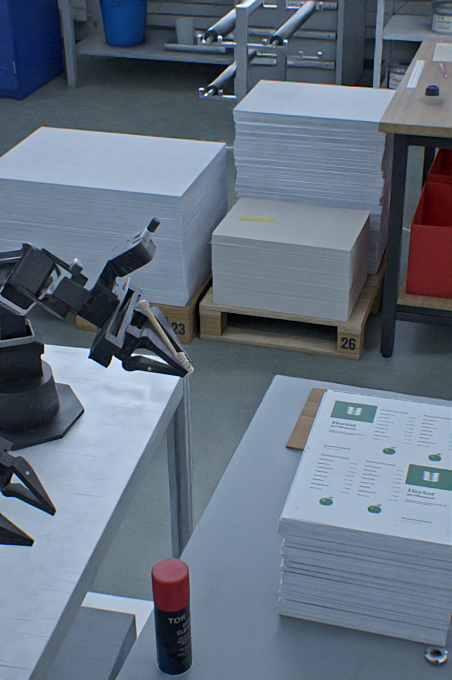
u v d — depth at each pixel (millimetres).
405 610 1341
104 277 1266
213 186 3735
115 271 1241
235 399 3351
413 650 1345
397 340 3654
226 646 1354
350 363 3529
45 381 1851
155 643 1360
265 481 1643
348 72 5851
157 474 3025
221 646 1354
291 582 1371
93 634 2158
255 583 1451
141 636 1371
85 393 1969
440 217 3691
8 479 1329
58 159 3705
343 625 1380
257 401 3340
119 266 1233
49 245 3635
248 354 3586
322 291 3476
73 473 1762
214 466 3054
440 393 3367
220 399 3352
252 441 1734
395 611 1350
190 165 3642
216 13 6420
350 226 3537
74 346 3645
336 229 3518
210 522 1561
